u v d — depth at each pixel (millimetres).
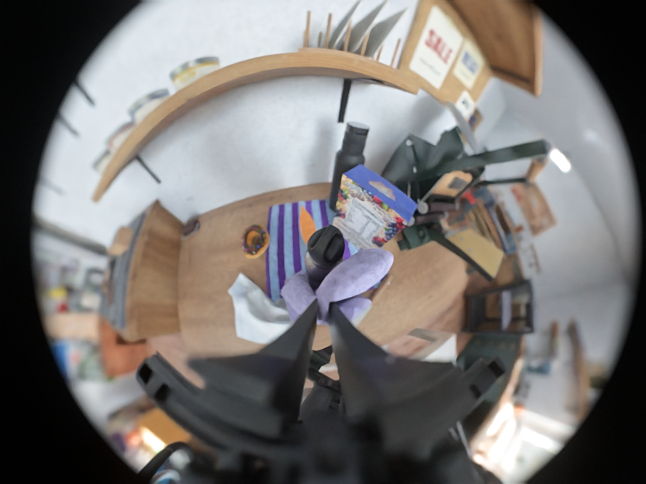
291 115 209
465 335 884
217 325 216
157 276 132
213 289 259
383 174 437
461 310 1056
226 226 349
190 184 220
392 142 346
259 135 228
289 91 146
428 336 357
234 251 322
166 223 202
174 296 191
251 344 222
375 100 199
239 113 145
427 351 254
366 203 225
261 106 156
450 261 409
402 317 307
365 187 203
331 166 414
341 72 80
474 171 198
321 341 262
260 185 390
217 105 93
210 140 159
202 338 174
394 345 885
